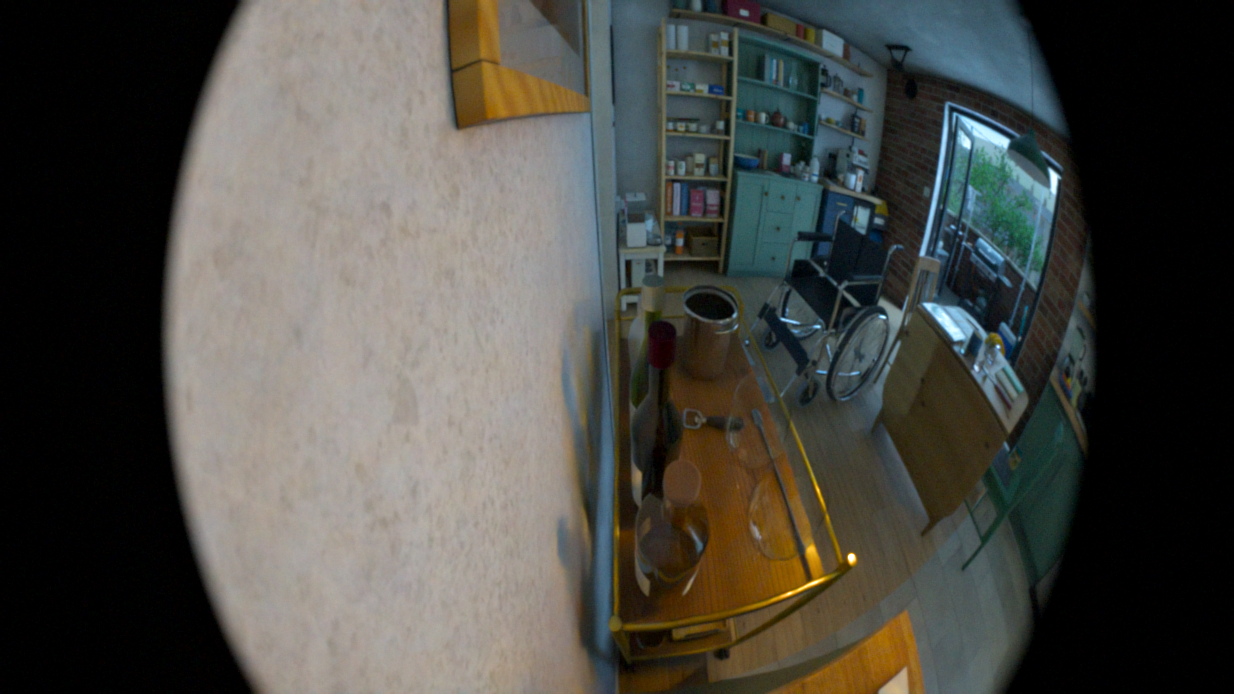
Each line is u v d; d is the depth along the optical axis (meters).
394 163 0.063
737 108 2.224
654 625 0.293
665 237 2.792
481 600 0.099
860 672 0.145
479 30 0.077
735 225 2.508
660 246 2.156
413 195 0.075
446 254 0.099
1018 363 0.670
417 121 0.071
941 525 0.784
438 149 0.086
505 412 0.155
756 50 2.034
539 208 0.229
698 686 0.625
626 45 2.095
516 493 0.161
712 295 0.701
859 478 1.177
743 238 2.577
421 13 0.056
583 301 0.479
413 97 0.066
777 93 2.224
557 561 0.234
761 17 1.850
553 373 0.271
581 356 0.444
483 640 0.091
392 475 0.062
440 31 0.070
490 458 0.132
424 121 0.075
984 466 0.454
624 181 2.737
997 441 0.398
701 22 1.968
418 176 0.076
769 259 2.672
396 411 0.068
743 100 2.293
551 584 0.207
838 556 0.312
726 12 1.801
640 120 2.449
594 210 0.673
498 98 0.103
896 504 0.999
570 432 0.337
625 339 0.806
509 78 0.111
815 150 2.500
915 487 0.940
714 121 2.442
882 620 0.638
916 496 0.978
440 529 0.082
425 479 0.078
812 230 2.505
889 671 0.125
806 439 1.420
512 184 0.167
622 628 0.292
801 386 1.498
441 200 0.093
